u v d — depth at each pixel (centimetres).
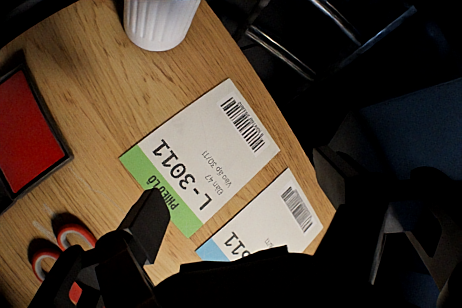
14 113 15.2
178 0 14.3
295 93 101.2
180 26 18.4
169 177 21.7
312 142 125.5
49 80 17.7
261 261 5.4
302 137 122.8
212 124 23.8
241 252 24.2
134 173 20.5
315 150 10.4
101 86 19.7
